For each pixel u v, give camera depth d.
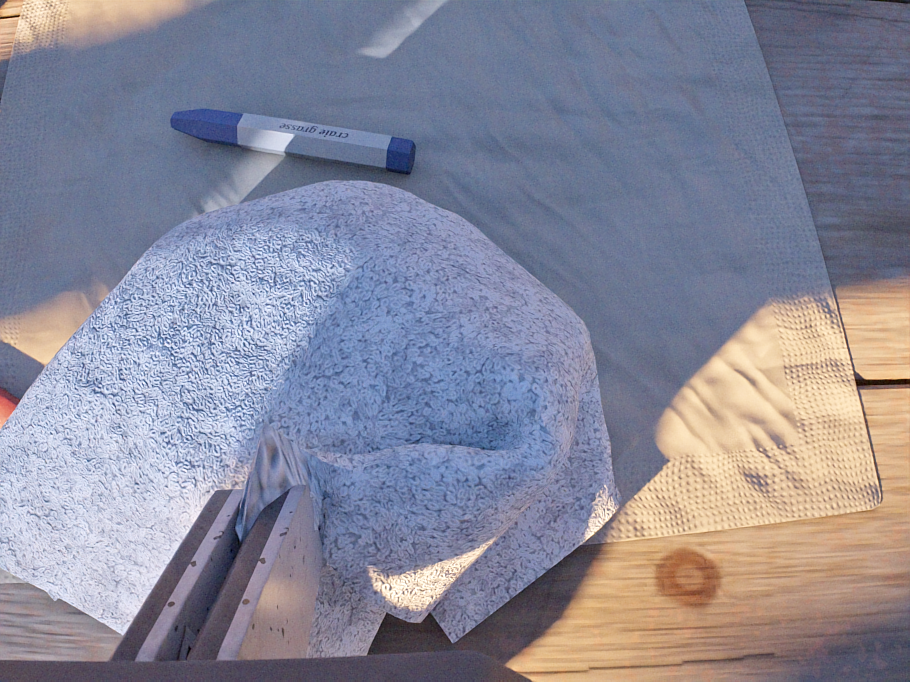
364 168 0.253
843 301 0.235
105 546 0.184
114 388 0.173
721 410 0.224
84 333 0.178
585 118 0.259
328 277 0.176
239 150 0.257
